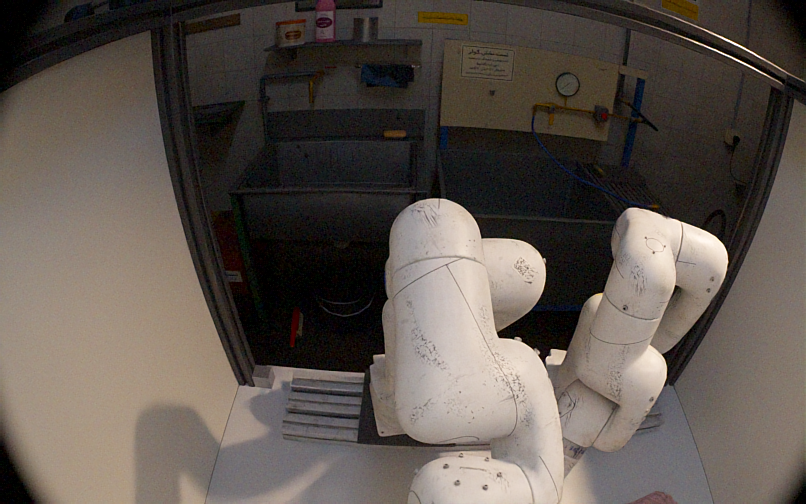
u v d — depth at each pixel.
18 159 0.227
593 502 0.628
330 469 0.697
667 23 0.398
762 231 0.562
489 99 1.544
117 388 0.407
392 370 0.665
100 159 0.370
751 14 1.216
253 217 1.419
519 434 0.295
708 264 0.410
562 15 1.428
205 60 1.522
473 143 1.795
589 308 0.623
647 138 1.737
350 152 1.751
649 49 1.471
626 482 0.654
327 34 1.424
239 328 0.767
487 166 1.702
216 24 1.417
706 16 1.310
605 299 0.428
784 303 0.489
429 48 1.545
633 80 1.572
